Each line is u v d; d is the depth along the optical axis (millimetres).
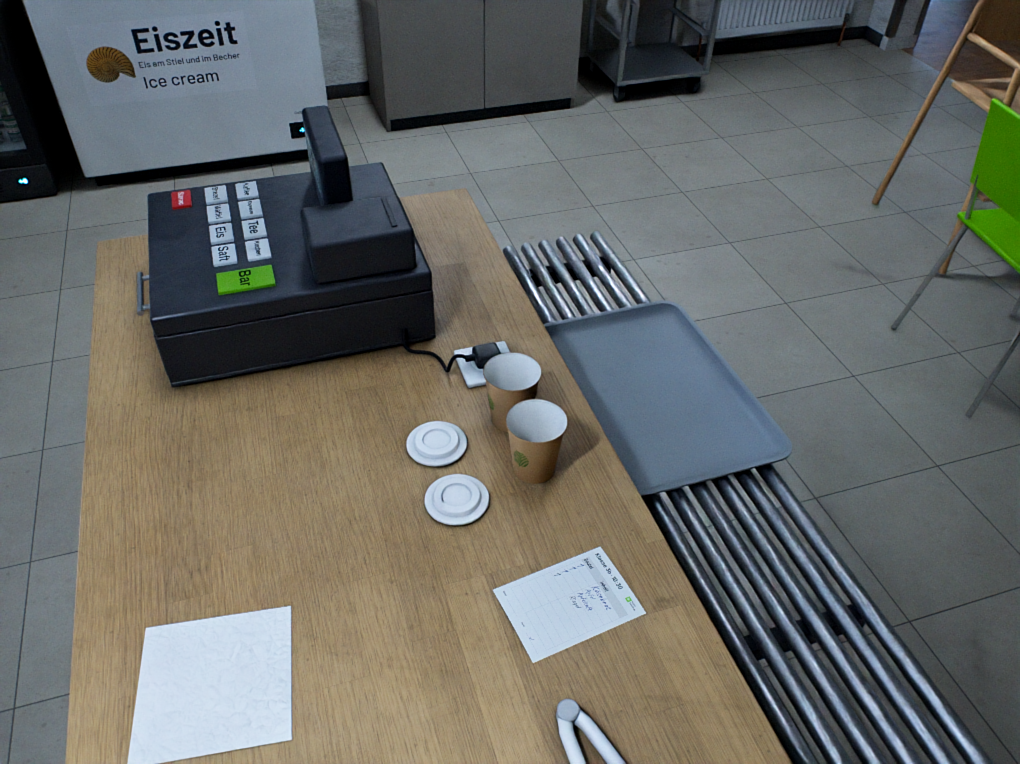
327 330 1270
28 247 3151
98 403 1235
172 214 1367
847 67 4545
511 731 882
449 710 898
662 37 4481
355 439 1189
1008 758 1789
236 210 1380
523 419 1134
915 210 3451
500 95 3932
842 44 4791
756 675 1050
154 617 975
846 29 4794
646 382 1442
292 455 1165
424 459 1154
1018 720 1851
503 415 1178
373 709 897
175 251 1289
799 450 2443
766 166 3708
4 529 2190
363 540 1060
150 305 1191
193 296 1206
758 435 1353
